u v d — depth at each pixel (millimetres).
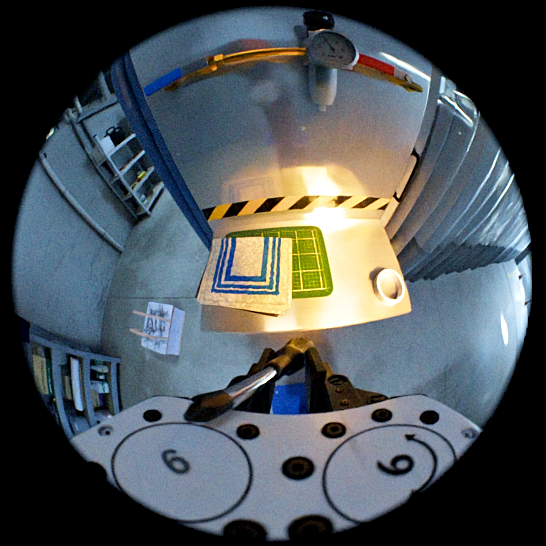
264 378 54
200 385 1061
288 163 314
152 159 278
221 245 447
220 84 139
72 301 896
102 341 1259
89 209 1138
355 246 424
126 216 1972
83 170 802
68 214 761
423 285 1191
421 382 797
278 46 74
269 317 367
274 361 71
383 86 105
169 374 1104
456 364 716
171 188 381
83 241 1113
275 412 925
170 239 1808
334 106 181
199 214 481
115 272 1741
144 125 189
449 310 1003
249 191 384
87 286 1197
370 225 453
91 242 1268
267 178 351
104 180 1293
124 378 1055
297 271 406
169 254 1697
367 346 1069
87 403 423
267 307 361
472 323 820
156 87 78
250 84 148
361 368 1001
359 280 380
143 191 2317
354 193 380
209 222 475
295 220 488
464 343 773
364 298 358
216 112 192
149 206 2100
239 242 440
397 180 311
